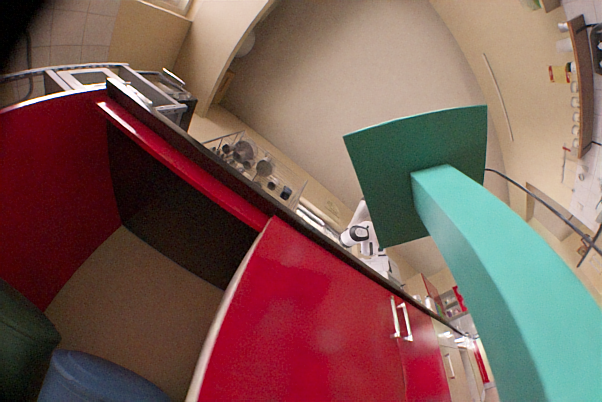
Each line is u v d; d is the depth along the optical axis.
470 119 0.236
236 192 0.338
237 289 0.222
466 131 0.255
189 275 0.569
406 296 0.682
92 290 0.196
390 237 0.466
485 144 0.266
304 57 1.144
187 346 0.419
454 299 3.026
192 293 0.545
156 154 0.198
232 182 0.319
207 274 0.581
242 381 0.151
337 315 0.356
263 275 0.274
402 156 0.309
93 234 0.215
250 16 0.512
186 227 0.401
